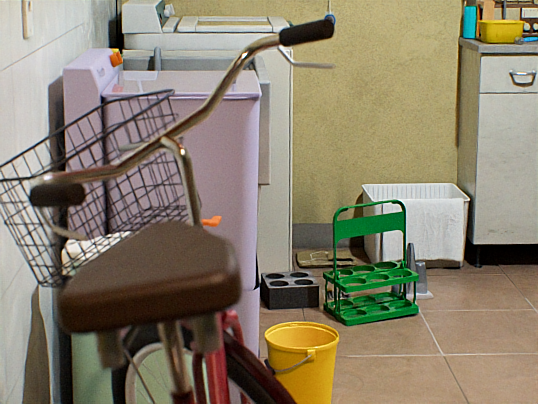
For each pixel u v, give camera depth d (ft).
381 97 16.043
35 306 8.463
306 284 13.946
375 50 15.903
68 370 10.183
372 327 13.028
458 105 16.122
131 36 13.657
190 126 5.904
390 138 16.170
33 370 8.360
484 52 14.674
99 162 9.261
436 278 14.931
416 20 15.846
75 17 10.793
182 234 3.986
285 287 13.600
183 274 3.479
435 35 15.902
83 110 9.167
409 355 12.157
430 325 13.103
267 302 13.714
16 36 7.763
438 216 15.147
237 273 3.511
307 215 16.339
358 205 13.182
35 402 8.438
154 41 13.641
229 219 9.437
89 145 6.004
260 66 12.413
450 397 11.039
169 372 4.043
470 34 15.559
